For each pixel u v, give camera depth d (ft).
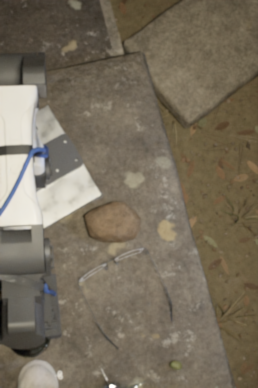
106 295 4.761
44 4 5.389
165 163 4.952
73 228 4.832
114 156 4.943
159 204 4.896
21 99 3.401
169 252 4.838
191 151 7.431
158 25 7.428
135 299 4.766
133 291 4.776
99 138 4.961
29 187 3.388
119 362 4.683
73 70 5.044
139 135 4.980
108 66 5.064
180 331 4.743
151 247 4.838
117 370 4.673
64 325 4.709
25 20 5.357
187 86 7.322
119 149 4.954
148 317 4.749
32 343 3.536
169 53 7.378
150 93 5.042
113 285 4.776
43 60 3.519
